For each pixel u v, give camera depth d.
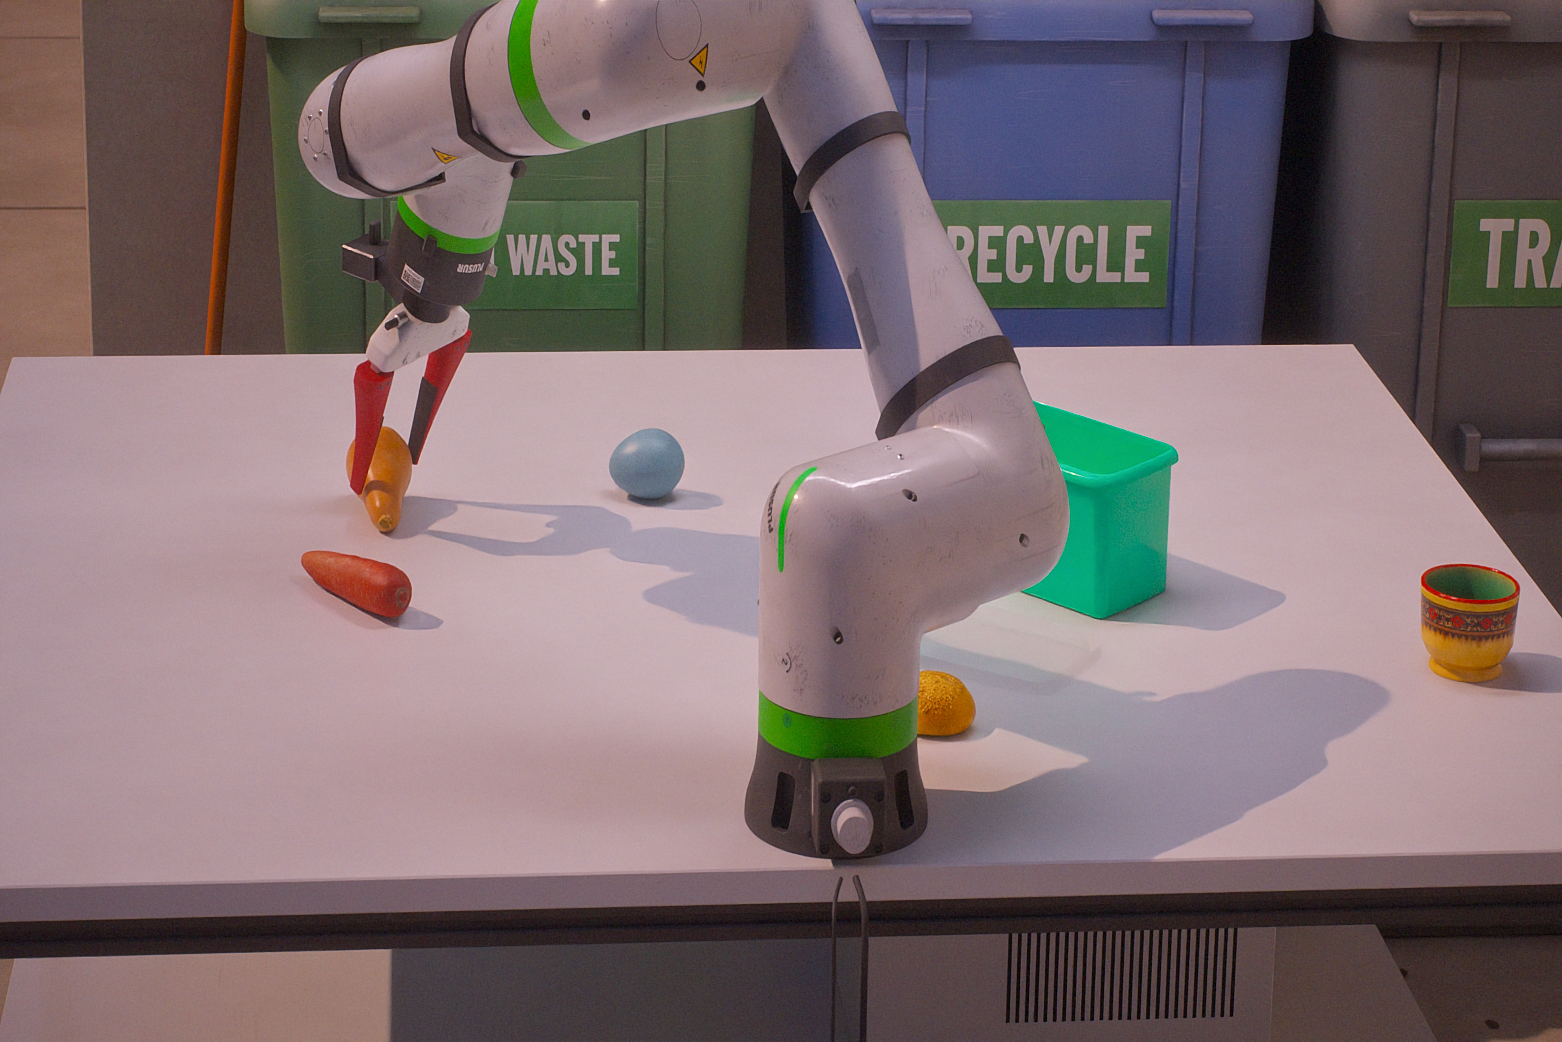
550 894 2.923
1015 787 3.089
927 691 3.178
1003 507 3.009
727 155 4.320
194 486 3.724
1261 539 3.649
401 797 3.044
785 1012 3.909
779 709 2.956
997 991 3.745
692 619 3.421
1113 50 4.318
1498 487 4.515
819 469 2.929
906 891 2.952
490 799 3.045
